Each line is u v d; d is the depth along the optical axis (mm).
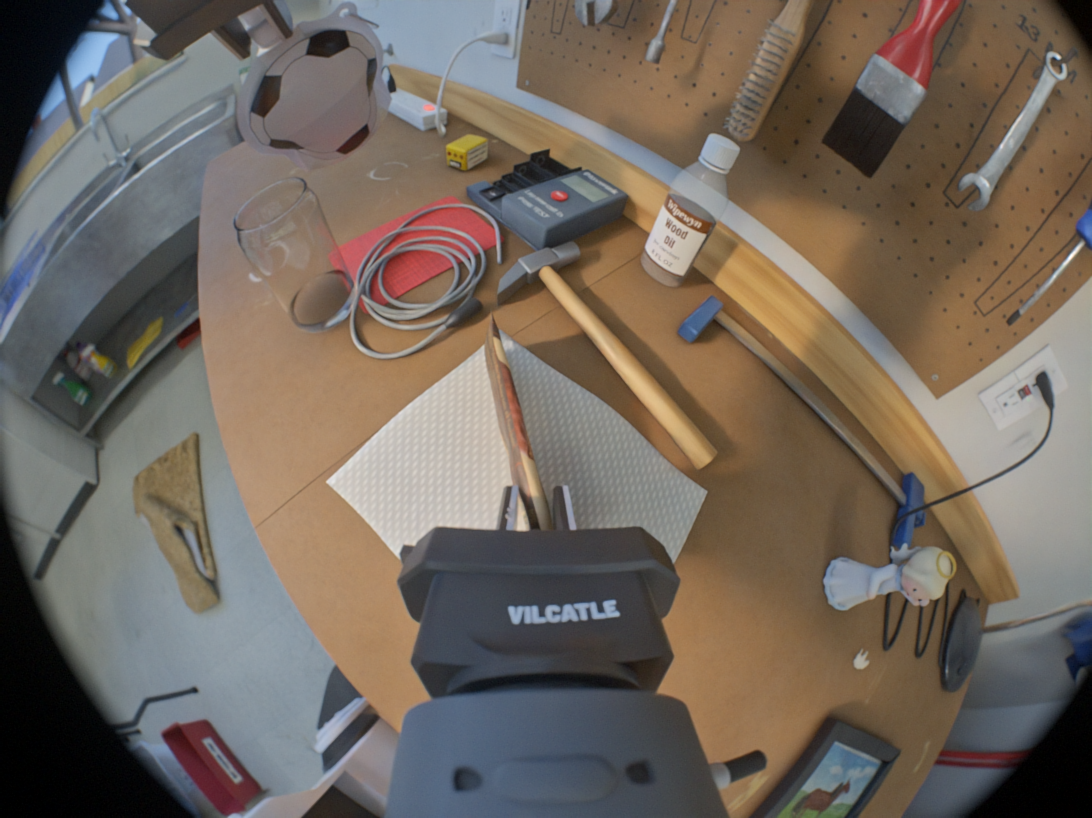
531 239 364
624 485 253
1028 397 155
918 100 117
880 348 308
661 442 279
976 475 240
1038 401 144
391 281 311
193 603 477
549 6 302
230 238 301
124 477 544
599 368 306
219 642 462
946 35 75
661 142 351
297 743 368
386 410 246
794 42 168
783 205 297
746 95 232
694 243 323
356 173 407
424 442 239
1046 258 96
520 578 106
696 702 166
